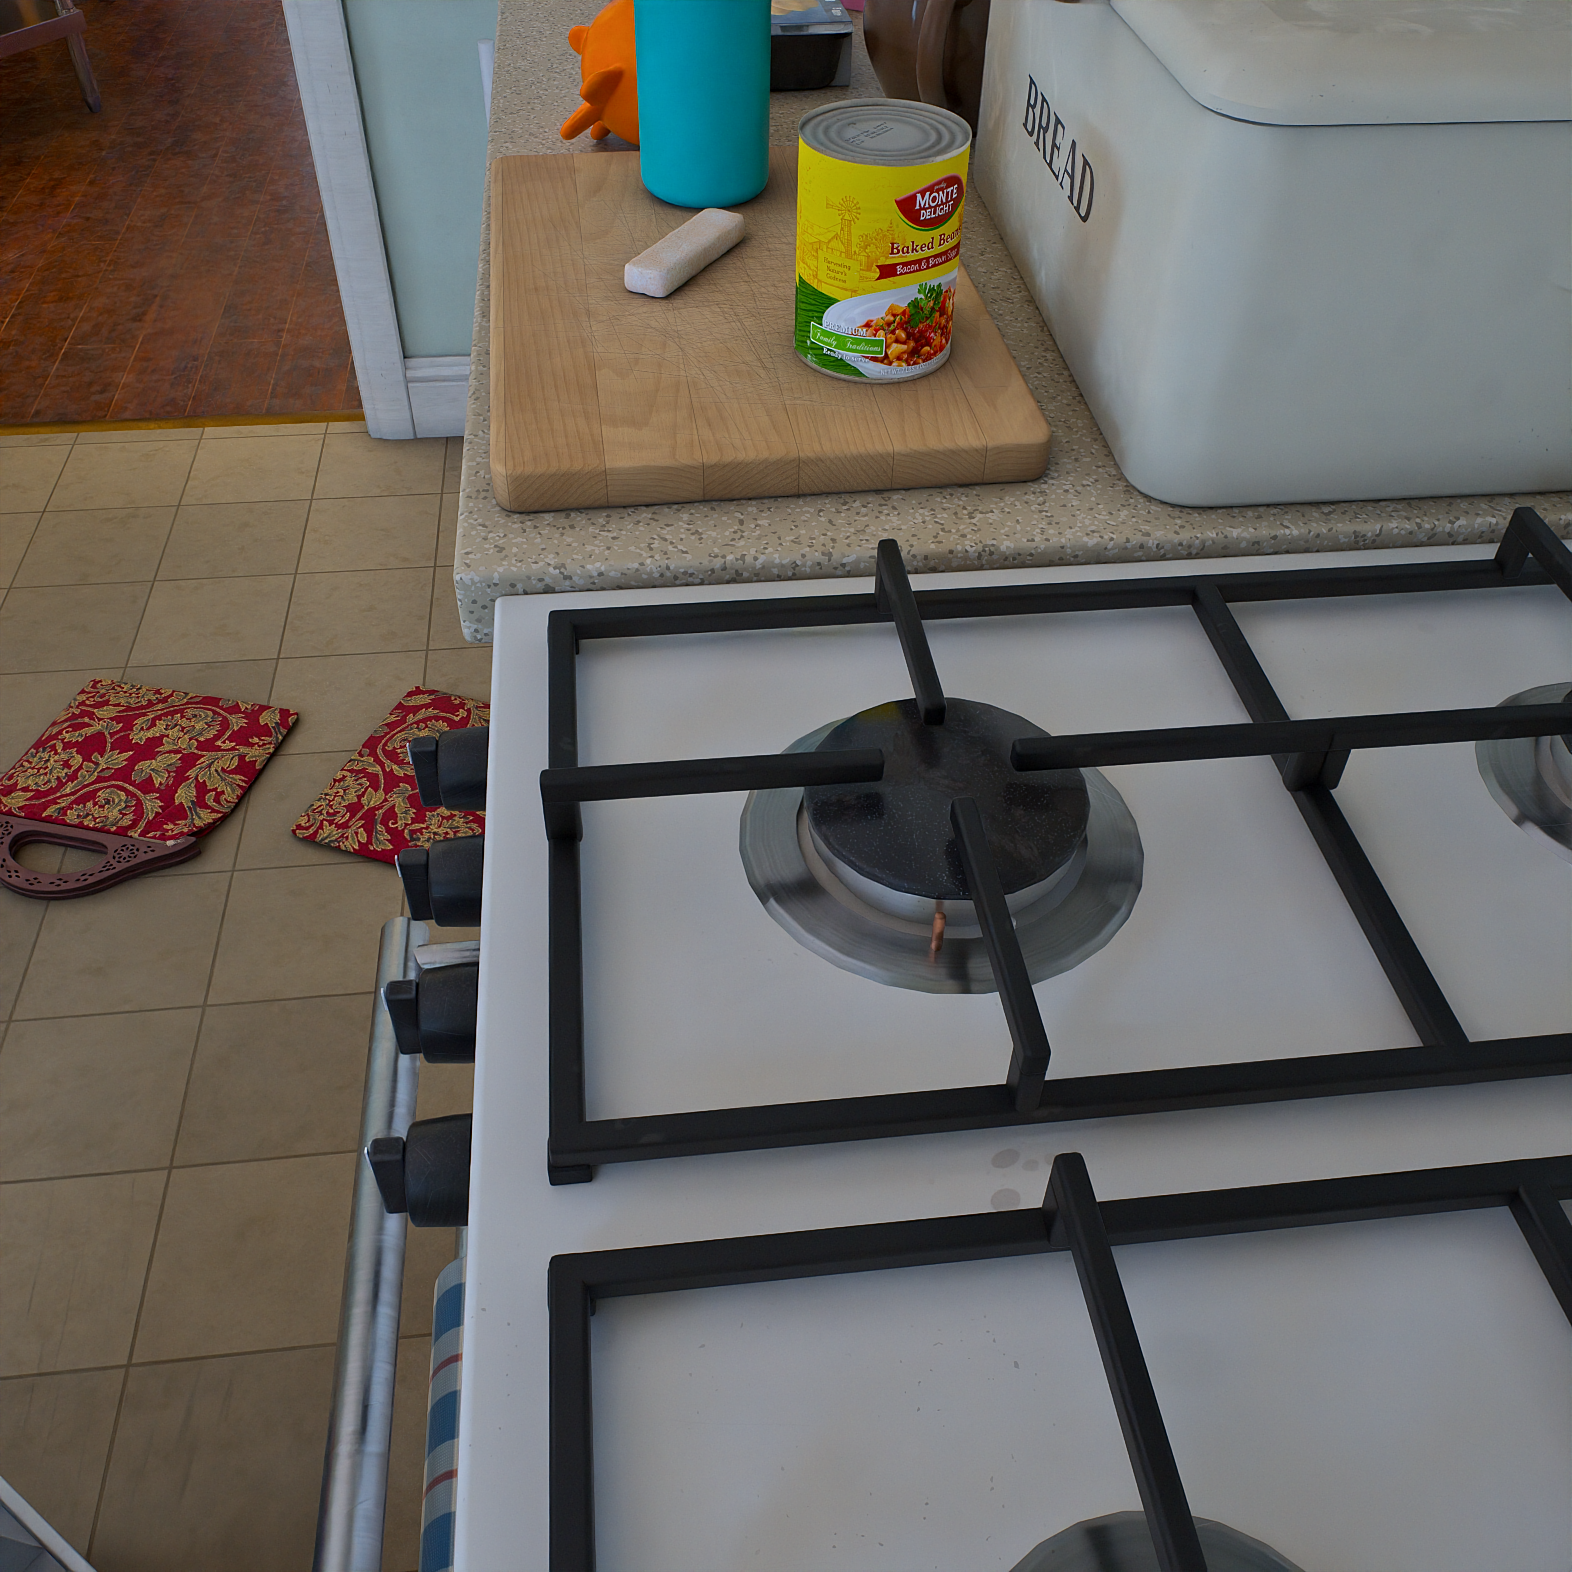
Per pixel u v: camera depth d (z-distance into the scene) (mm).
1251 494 651
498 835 513
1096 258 687
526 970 470
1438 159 555
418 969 650
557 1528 332
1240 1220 394
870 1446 363
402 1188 478
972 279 821
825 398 676
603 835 514
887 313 663
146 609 2082
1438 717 506
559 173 862
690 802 527
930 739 515
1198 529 643
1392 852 516
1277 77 537
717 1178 416
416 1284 1353
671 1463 359
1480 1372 380
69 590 2111
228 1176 1430
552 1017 437
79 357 2610
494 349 704
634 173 864
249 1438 1249
